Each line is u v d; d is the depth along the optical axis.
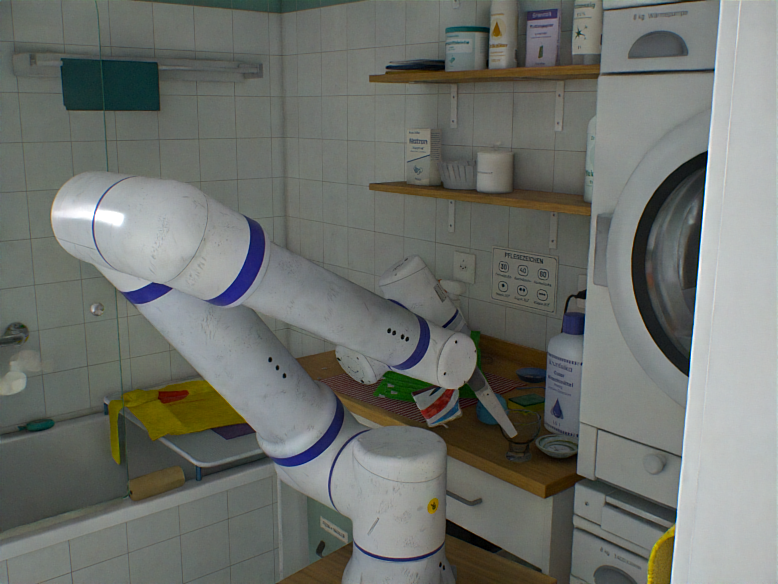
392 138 2.674
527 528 1.672
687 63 1.241
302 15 2.962
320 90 2.938
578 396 1.768
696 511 0.454
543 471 1.646
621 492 1.483
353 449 1.370
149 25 2.748
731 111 0.409
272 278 1.127
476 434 1.833
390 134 2.679
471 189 2.267
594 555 1.504
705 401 0.441
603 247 1.370
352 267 2.930
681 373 1.277
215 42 2.909
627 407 1.411
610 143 1.368
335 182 2.941
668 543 0.662
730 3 0.406
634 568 1.439
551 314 2.263
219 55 2.927
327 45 2.873
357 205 2.861
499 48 2.096
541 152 2.216
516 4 2.079
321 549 2.388
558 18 1.978
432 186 2.352
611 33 1.334
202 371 1.285
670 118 1.279
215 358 1.255
